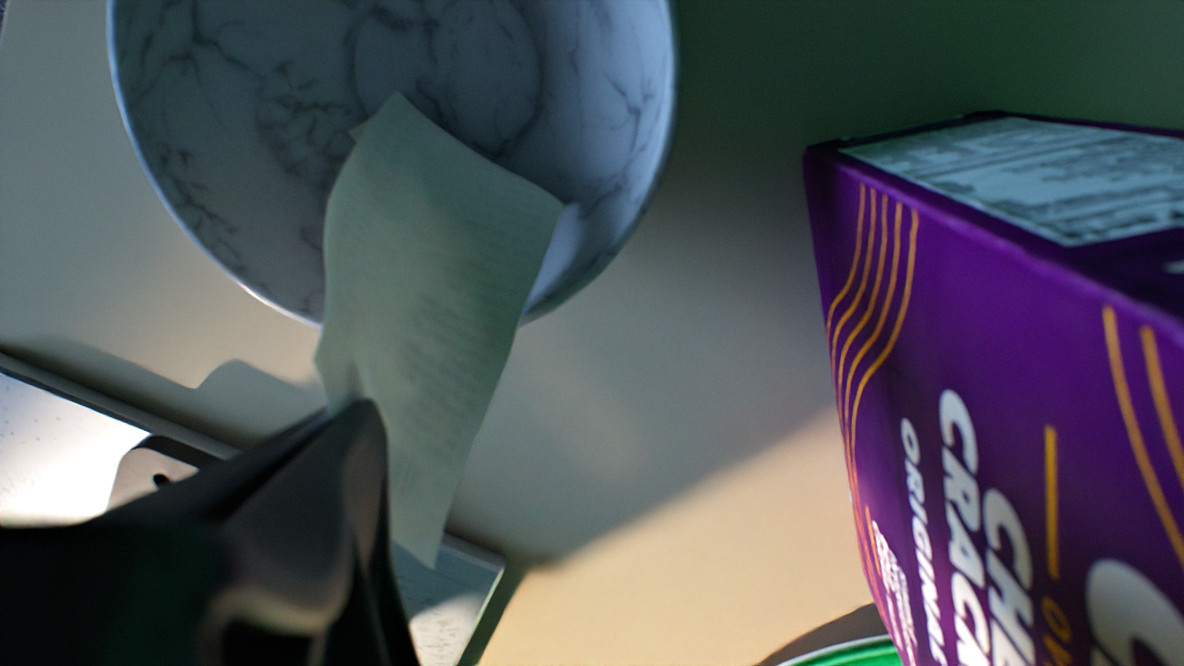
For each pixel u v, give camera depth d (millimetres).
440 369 187
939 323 147
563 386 278
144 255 265
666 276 264
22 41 244
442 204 211
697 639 313
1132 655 99
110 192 258
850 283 208
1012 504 127
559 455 287
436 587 294
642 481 290
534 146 240
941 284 143
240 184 216
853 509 273
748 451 285
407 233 200
